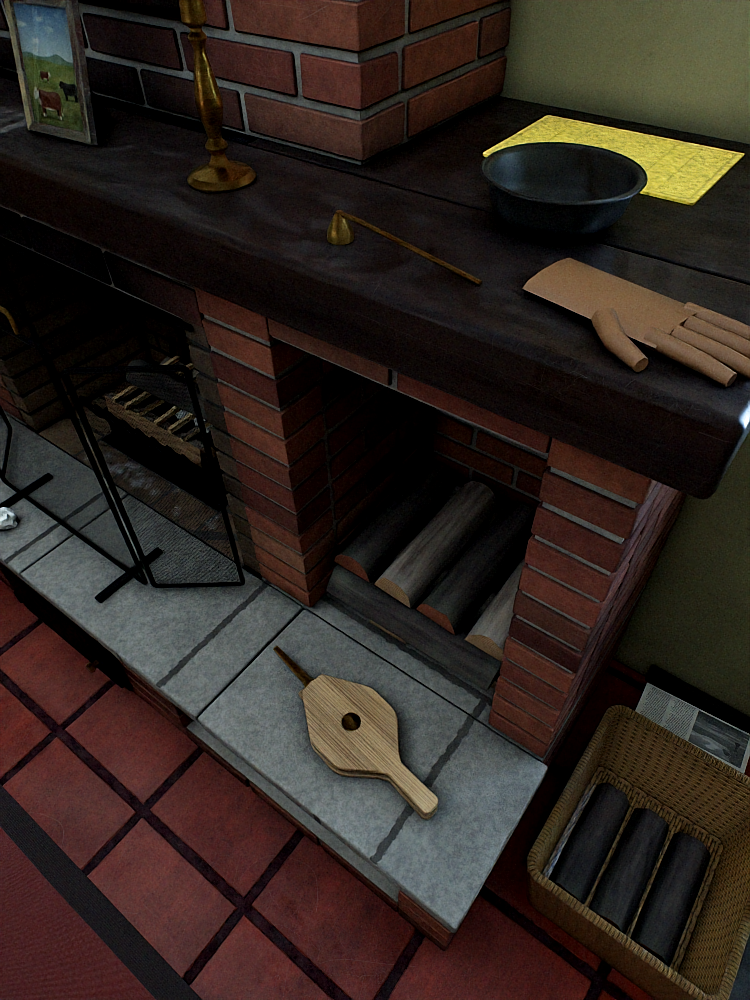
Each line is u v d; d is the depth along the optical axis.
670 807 1.685
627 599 1.378
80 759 1.813
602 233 0.836
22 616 2.136
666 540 1.600
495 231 0.842
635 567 1.178
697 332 0.656
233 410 1.286
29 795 1.749
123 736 1.856
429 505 1.669
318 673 1.512
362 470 1.535
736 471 1.389
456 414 0.922
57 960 1.493
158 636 1.586
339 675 1.508
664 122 1.095
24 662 2.021
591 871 1.563
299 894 1.581
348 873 1.610
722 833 1.619
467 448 1.727
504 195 0.795
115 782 1.772
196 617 1.621
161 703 1.793
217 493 1.427
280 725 1.428
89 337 2.123
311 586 1.578
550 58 1.141
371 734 1.367
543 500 0.920
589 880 1.554
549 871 1.595
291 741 1.404
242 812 1.711
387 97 0.977
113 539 1.798
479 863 1.237
